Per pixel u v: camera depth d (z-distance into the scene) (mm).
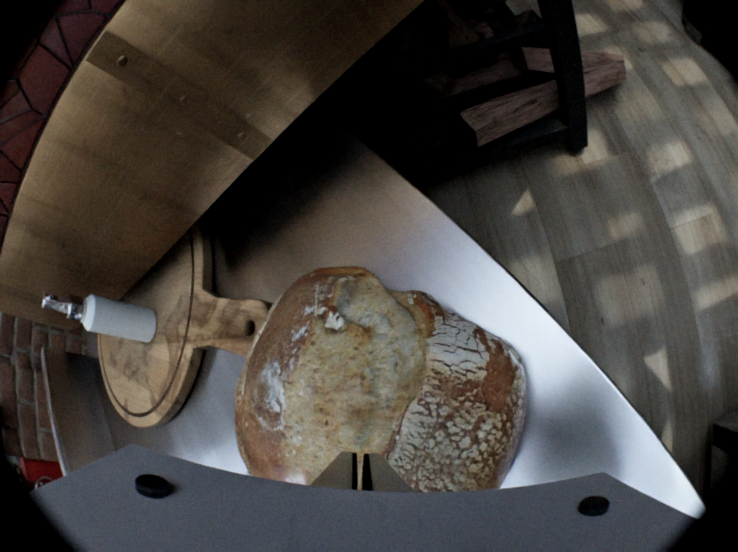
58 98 175
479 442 164
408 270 279
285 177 369
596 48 1058
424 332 194
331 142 351
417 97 955
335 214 325
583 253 973
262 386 195
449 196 1227
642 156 922
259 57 244
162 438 381
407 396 168
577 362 206
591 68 879
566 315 960
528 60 861
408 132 1071
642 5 961
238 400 217
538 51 860
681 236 816
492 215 1140
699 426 651
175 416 374
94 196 256
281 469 176
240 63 240
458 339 189
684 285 786
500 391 177
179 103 237
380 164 316
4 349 946
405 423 159
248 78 254
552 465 195
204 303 358
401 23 987
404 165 1343
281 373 188
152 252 351
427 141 1053
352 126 1127
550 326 221
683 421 688
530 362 221
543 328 223
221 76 240
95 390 495
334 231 321
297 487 58
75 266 313
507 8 1088
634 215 910
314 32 251
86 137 210
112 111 208
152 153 258
